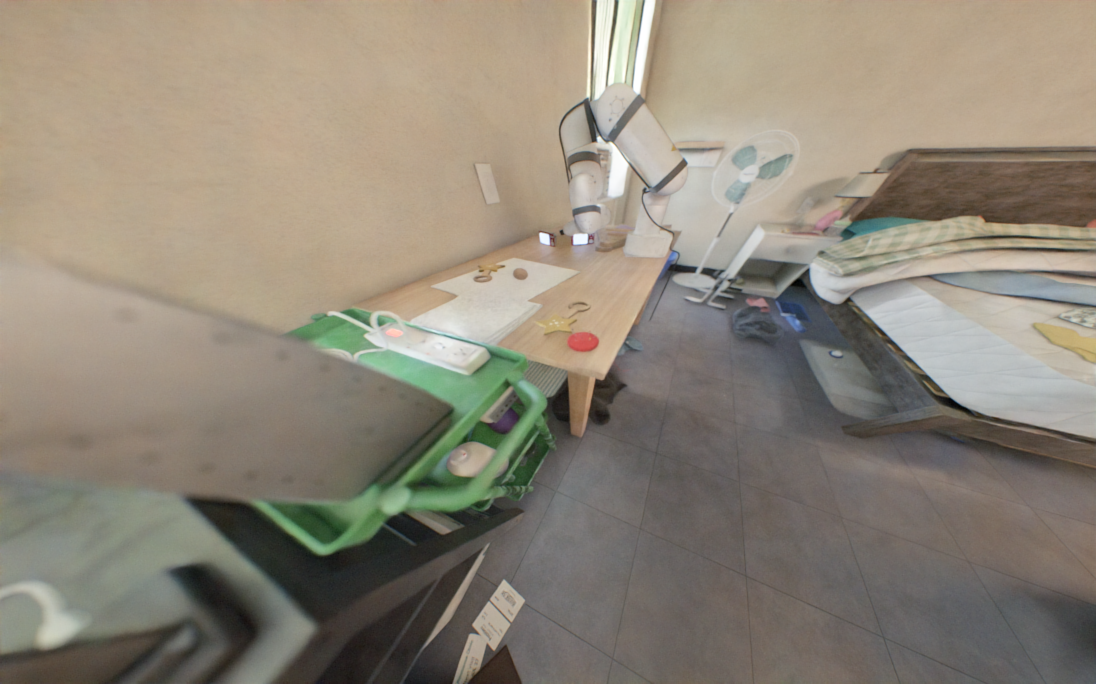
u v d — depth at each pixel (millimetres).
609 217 658
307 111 343
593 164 545
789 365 1243
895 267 951
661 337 1444
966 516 708
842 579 600
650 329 1515
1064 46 931
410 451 219
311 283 421
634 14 1043
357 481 171
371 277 503
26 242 227
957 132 1169
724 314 1670
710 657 504
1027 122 1085
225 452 109
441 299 498
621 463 833
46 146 219
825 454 860
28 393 70
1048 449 656
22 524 165
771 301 1831
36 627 128
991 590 585
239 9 271
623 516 707
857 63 1113
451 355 301
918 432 932
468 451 347
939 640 523
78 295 72
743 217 1774
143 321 82
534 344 373
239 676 116
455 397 282
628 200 1960
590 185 555
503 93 604
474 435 540
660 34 1239
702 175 1656
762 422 967
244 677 116
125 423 85
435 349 311
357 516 186
